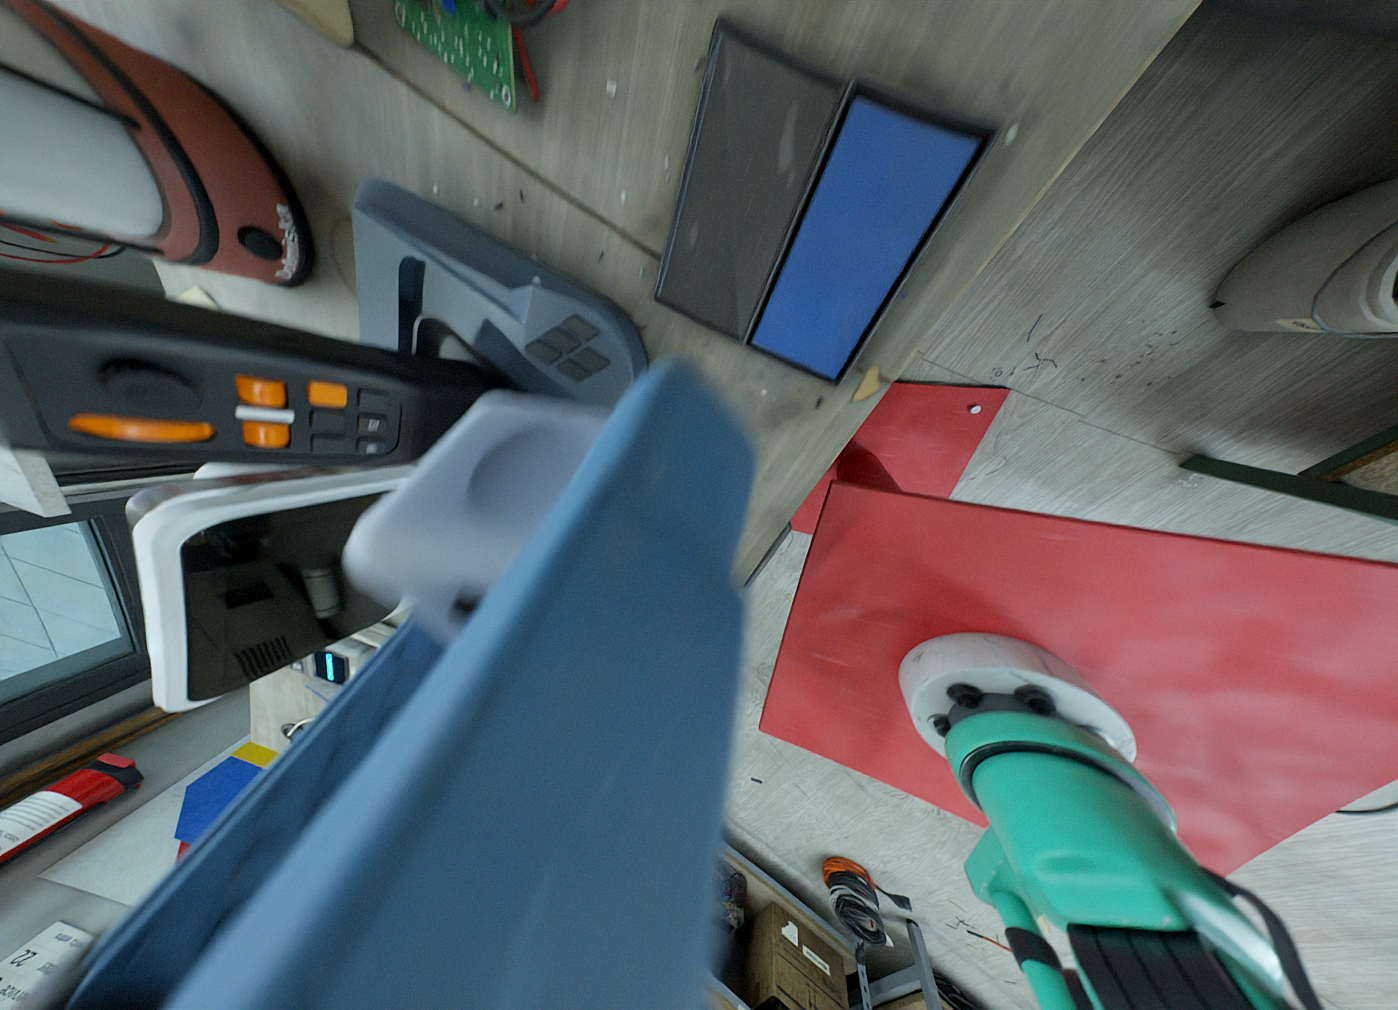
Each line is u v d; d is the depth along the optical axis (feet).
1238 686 1.212
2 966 5.119
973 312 3.194
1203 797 1.366
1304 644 1.139
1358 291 2.351
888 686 1.516
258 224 0.982
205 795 6.032
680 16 0.722
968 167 0.684
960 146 0.656
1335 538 3.345
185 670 1.025
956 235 0.723
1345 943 4.613
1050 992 1.207
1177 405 3.189
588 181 0.837
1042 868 0.957
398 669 0.203
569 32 0.769
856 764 1.728
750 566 1.109
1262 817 1.346
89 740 5.997
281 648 1.173
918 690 1.314
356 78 0.897
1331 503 2.631
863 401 0.852
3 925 5.270
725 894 6.581
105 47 0.873
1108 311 3.058
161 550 0.827
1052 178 0.682
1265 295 2.697
